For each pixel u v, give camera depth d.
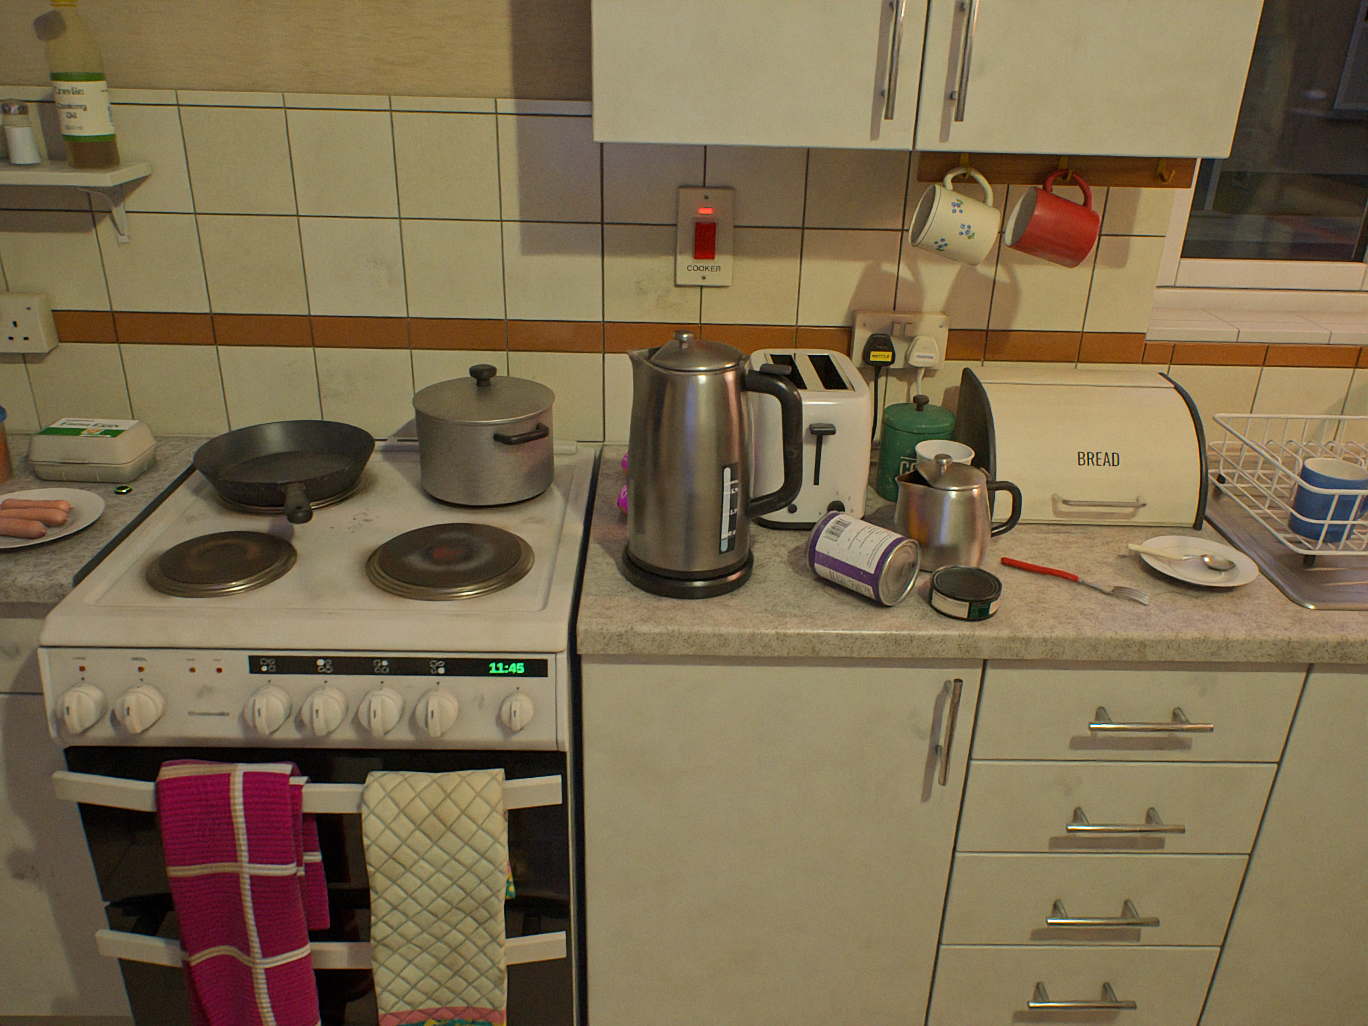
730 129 1.318
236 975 1.312
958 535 1.375
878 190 1.634
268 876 1.253
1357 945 1.524
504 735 1.272
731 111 1.309
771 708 1.339
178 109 1.572
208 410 1.759
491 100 1.571
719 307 1.704
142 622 1.243
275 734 1.265
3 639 1.411
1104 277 1.695
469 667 1.247
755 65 1.288
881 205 1.643
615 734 1.351
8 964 1.648
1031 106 1.313
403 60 1.555
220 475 1.590
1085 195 1.411
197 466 1.514
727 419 1.252
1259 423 1.802
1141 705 1.347
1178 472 1.532
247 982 1.301
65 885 1.585
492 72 1.563
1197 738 1.370
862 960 1.519
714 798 1.395
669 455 1.258
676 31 1.271
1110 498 1.534
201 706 1.253
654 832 1.417
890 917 1.486
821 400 1.441
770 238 1.661
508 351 1.732
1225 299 1.860
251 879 1.259
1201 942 1.516
